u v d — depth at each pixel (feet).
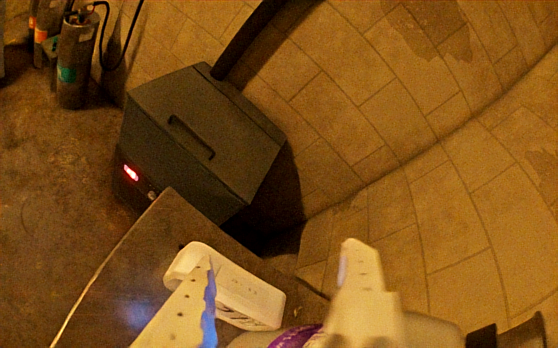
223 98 2.535
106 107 3.603
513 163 1.264
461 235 1.456
